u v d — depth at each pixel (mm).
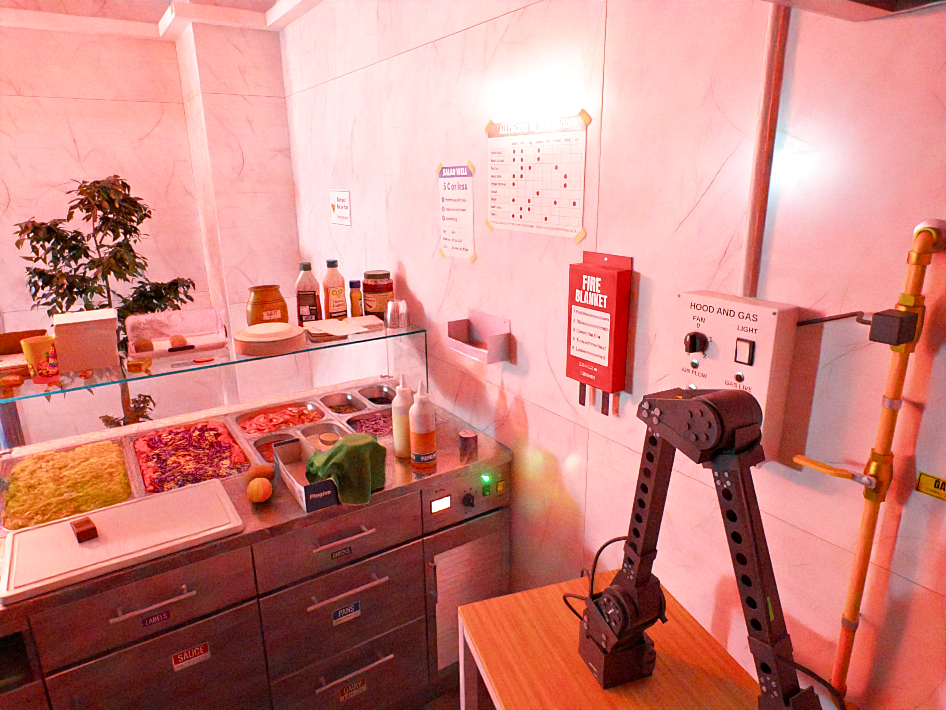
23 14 2948
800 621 1206
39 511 1622
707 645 1097
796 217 1081
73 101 3197
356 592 1712
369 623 1816
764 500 1228
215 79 3077
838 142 1003
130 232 3215
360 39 2409
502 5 1655
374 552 1792
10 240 3184
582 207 1523
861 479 994
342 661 1793
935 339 934
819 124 1024
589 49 1422
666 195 1307
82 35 3156
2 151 3086
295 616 1670
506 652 1088
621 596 956
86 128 3253
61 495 1713
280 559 1606
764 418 1117
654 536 923
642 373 1448
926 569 997
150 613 1449
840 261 1031
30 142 3138
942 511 964
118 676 1441
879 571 1062
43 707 1365
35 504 1645
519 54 1631
